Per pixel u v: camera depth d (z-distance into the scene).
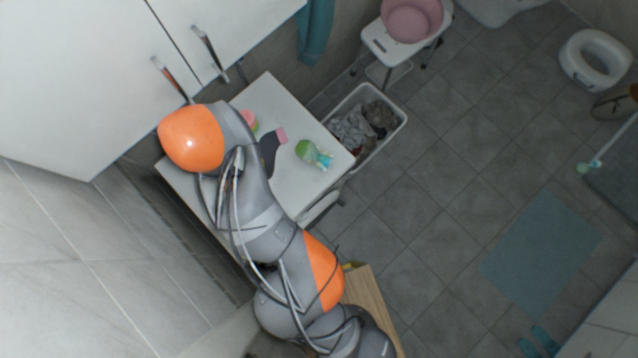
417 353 1.966
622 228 2.109
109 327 0.471
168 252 0.889
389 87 2.301
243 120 0.675
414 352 1.967
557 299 2.025
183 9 0.575
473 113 2.263
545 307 2.011
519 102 2.278
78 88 0.543
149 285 0.662
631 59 2.214
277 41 1.426
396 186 2.164
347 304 1.384
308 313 0.719
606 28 2.333
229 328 0.796
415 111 2.266
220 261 1.276
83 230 0.613
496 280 2.042
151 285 0.669
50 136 0.575
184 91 0.673
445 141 2.224
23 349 0.339
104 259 0.599
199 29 0.637
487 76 2.317
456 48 2.359
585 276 2.051
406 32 1.852
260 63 1.460
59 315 0.412
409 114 2.262
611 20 2.277
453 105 2.274
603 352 1.637
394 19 1.868
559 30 2.386
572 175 2.177
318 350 0.738
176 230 1.107
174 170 1.312
